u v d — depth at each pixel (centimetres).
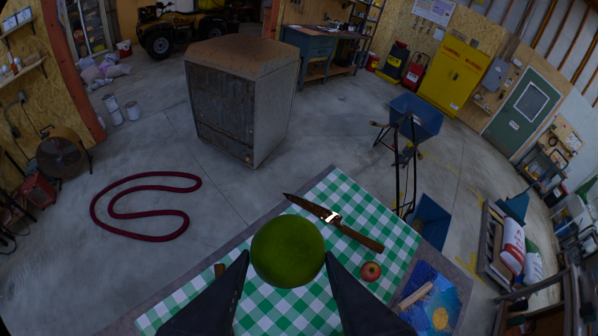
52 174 96.1
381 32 422.1
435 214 134.3
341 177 72.3
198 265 43.1
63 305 54.0
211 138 175.3
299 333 36.9
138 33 251.7
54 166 101.8
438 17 309.7
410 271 51.9
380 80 415.8
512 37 214.5
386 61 415.5
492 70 278.6
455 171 239.6
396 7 360.1
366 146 230.9
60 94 91.8
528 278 102.3
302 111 254.7
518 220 178.3
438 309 43.3
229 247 48.4
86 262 82.7
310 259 14.6
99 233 100.4
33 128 77.6
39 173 80.3
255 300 40.7
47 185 89.0
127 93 221.6
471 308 111.9
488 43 263.2
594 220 112.3
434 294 46.7
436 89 368.3
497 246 140.8
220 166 170.5
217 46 120.4
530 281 100.0
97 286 76.5
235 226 137.0
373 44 454.7
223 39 134.7
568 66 146.3
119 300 77.9
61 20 57.2
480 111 346.0
